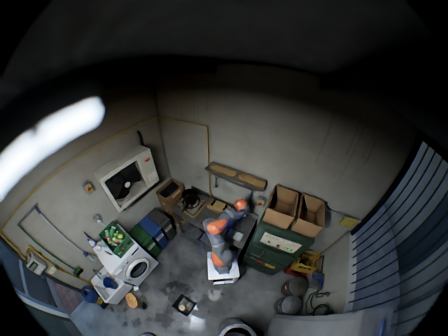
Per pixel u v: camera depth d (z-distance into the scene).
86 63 0.324
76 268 0.923
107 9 0.067
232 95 1.237
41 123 0.078
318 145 1.100
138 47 0.386
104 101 1.075
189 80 1.338
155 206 2.405
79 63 0.241
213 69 1.129
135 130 1.610
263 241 1.390
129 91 1.307
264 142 1.351
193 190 2.128
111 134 1.309
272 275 1.923
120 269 1.181
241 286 1.783
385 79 0.102
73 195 0.985
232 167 1.721
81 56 0.196
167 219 2.118
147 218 2.077
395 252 1.614
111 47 0.247
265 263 1.653
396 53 0.055
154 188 2.271
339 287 0.894
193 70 0.932
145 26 0.178
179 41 0.406
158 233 1.956
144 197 2.104
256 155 1.473
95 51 0.244
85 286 0.922
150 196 2.228
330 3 0.061
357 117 0.798
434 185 0.910
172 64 0.746
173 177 2.546
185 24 0.221
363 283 1.394
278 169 1.432
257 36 0.312
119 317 0.961
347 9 0.054
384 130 0.695
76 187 1.016
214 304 1.519
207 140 1.629
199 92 1.371
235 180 1.543
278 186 1.403
